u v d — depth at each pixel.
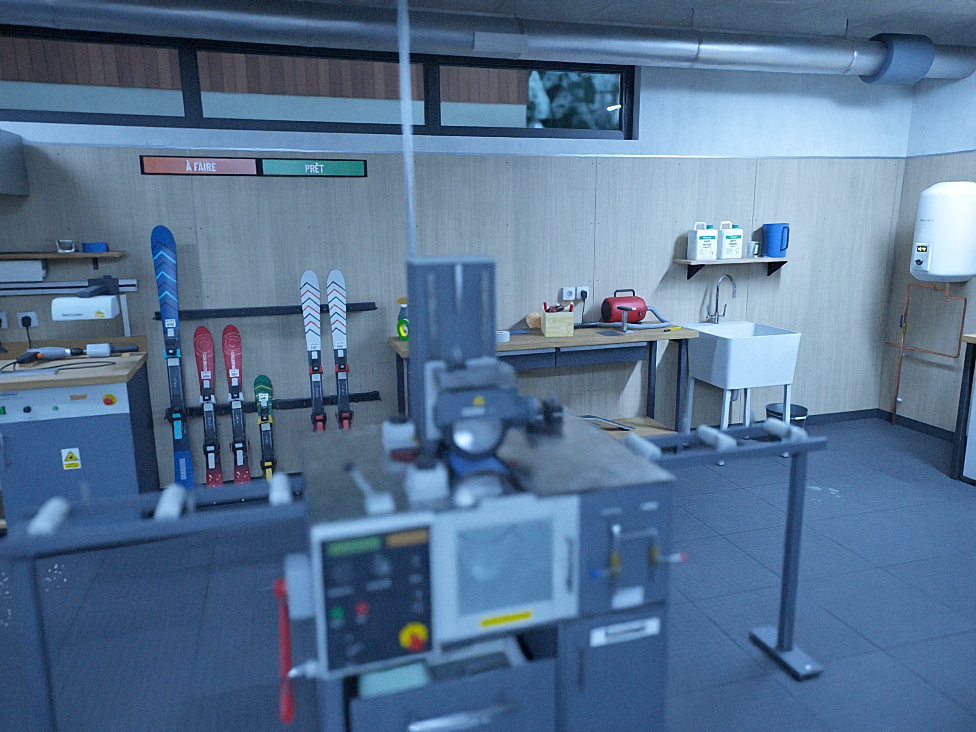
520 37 3.782
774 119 4.888
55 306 3.309
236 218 3.987
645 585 2.031
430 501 1.843
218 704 2.442
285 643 2.045
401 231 4.274
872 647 2.728
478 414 2.061
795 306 5.246
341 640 1.733
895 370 5.482
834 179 5.129
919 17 4.488
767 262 5.098
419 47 3.692
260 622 2.918
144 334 3.963
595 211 4.626
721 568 3.316
